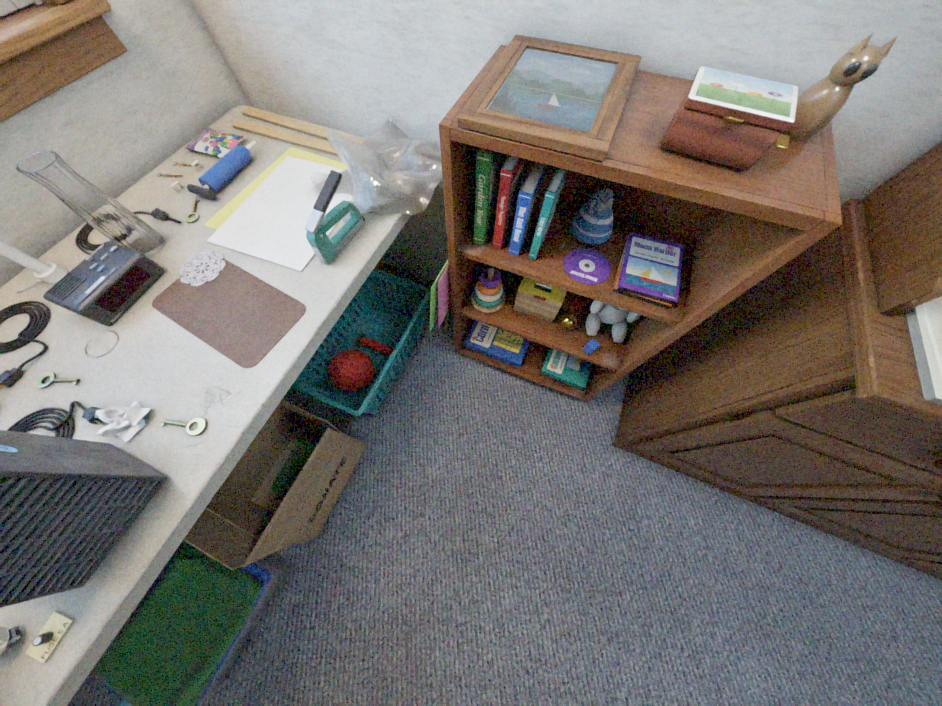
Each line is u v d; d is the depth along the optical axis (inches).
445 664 37.72
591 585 40.85
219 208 30.28
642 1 19.76
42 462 14.47
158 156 33.66
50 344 24.09
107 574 17.67
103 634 16.87
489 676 37.21
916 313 18.79
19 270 27.73
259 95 38.35
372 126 35.60
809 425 23.23
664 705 35.94
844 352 19.56
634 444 44.14
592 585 40.85
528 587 40.85
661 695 36.30
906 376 17.10
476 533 43.56
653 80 21.56
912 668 36.99
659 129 19.16
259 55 33.75
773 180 17.06
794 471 30.63
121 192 32.00
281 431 46.19
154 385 22.52
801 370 21.98
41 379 22.61
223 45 34.48
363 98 33.11
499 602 40.22
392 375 49.45
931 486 23.57
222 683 37.28
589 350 37.80
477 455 48.01
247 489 43.86
